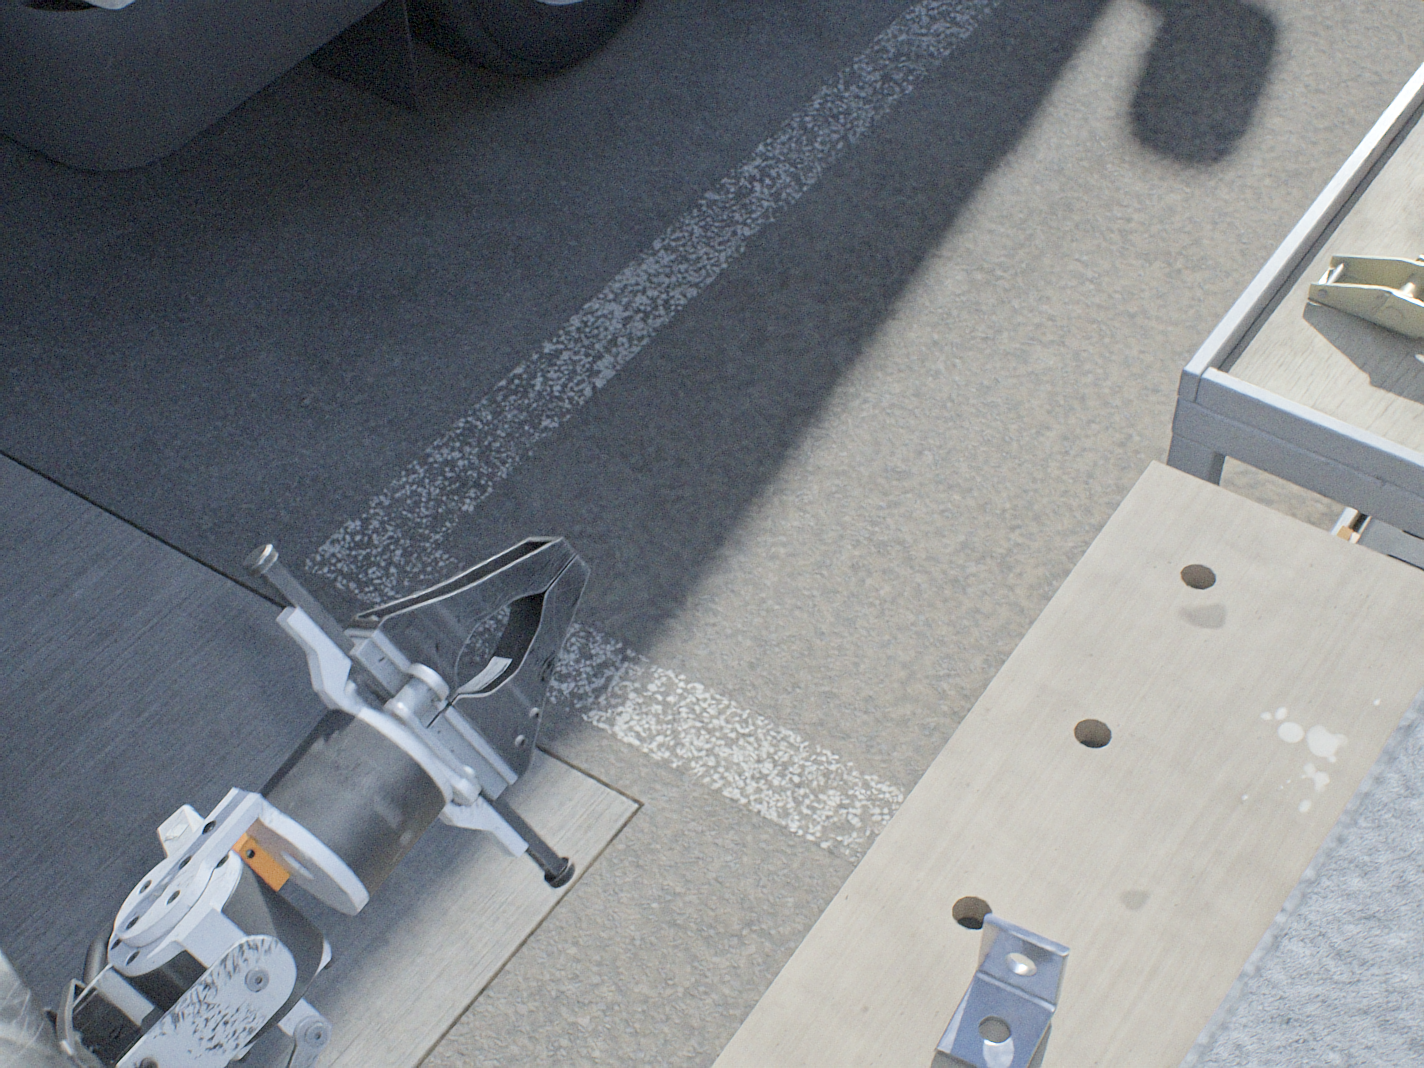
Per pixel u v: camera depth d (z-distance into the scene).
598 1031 1.916
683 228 2.686
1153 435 2.431
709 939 1.981
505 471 2.396
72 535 2.333
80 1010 0.779
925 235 2.676
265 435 2.438
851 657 2.210
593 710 2.164
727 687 2.184
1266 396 1.274
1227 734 1.125
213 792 2.098
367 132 2.827
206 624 2.245
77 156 2.255
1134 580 1.199
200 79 2.258
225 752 2.131
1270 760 1.113
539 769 2.115
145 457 2.415
